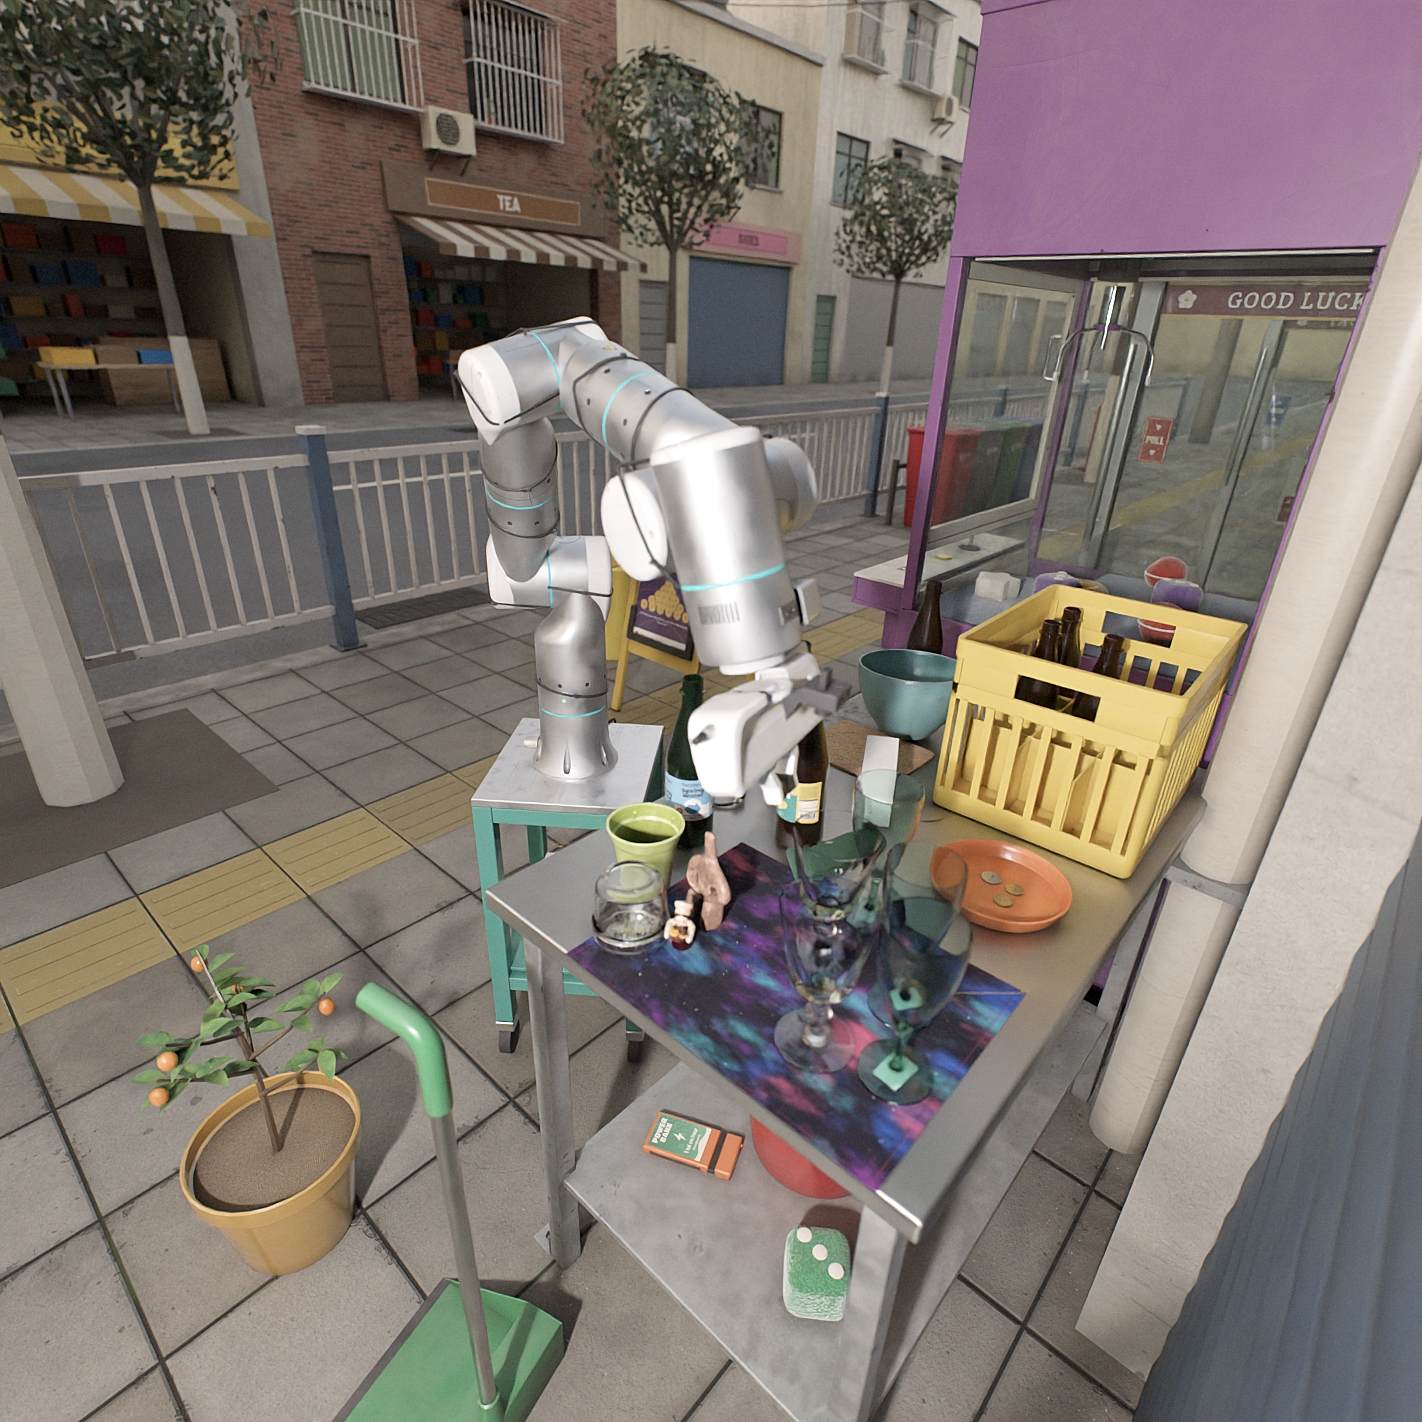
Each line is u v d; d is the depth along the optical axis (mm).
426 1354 1177
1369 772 770
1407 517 696
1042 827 1090
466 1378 1152
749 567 676
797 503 816
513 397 976
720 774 691
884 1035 797
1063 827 1081
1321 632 1059
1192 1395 678
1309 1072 791
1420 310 903
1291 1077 906
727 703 709
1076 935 942
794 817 1052
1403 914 626
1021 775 1180
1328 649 1068
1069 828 1114
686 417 838
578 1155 1237
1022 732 1262
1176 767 1074
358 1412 1112
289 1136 1286
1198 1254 1055
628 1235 1131
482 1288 1225
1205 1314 816
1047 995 855
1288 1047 898
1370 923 808
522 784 1447
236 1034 1140
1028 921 956
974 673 1085
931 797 1212
